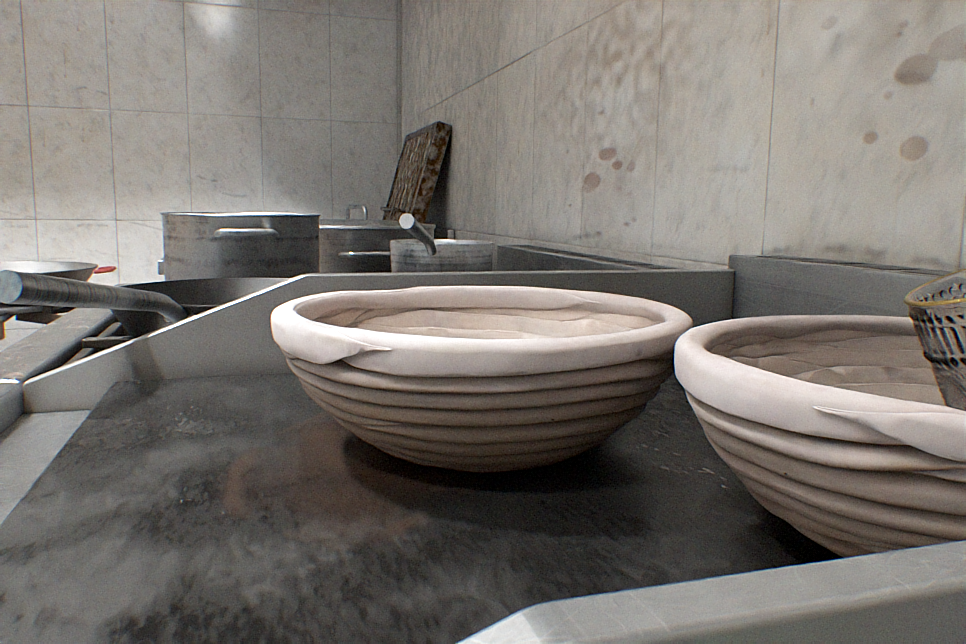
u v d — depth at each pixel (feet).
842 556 1.013
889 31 2.198
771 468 0.945
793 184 2.608
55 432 1.823
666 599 0.387
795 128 2.590
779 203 2.680
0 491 1.449
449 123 7.167
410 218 3.428
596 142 4.100
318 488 1.278
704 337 1.228
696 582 0.405
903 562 0.432
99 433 1.562
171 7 8.558
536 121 4.961
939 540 0.833
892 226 2.206
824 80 2.453
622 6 3.771
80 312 3.254
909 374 1.427
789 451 0.891
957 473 0.773
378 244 5.268
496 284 2.320
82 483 1.284
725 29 2.958
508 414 1.176
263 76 8.943
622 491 1.286
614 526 1.144
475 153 6.351
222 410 1.750
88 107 8.456
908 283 1.883
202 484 1.288
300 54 9.029
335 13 9.079
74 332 2.757
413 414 1.193
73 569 0.984
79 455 1.425
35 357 2.308
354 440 1.537
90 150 8.521
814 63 2.495
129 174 8.671
